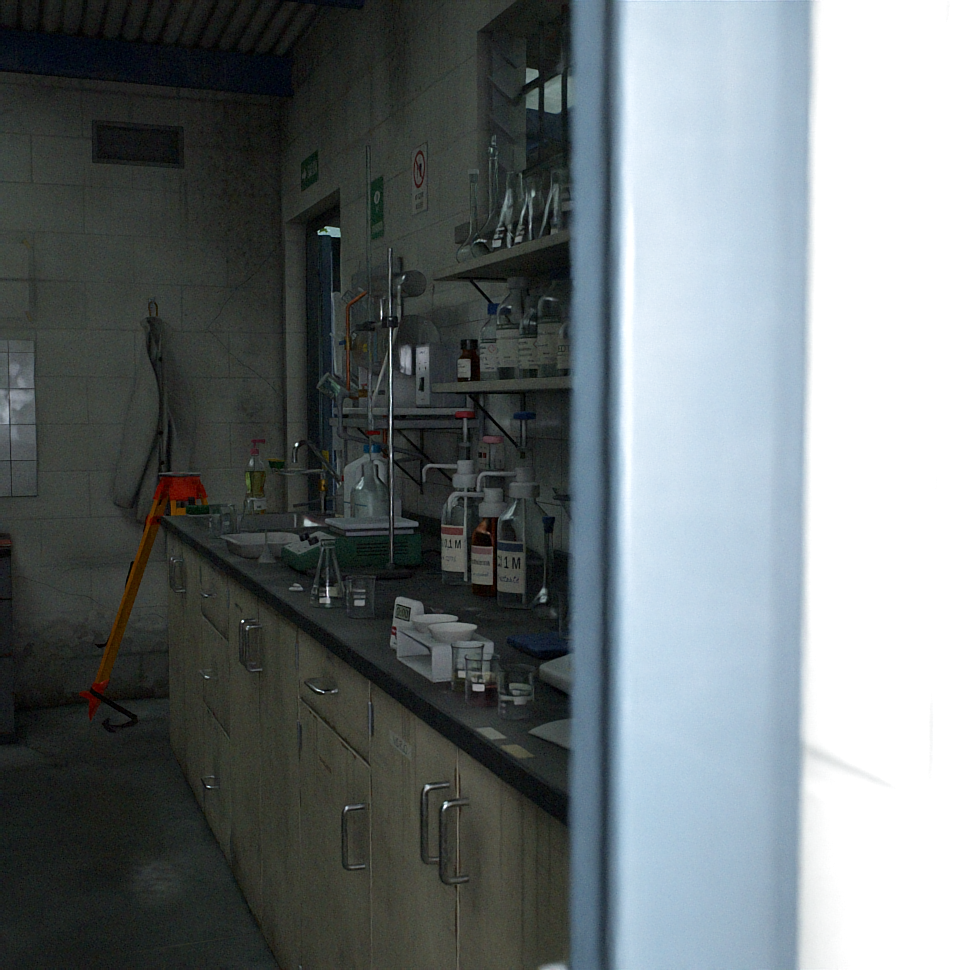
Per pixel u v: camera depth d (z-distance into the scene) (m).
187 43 5.057
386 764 1.842
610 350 0.267
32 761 4.486
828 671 0.256
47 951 2.921
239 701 3.010
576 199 0.281
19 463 5.208
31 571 5.255
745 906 0.253
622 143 0.234
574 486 0.286
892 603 0.237
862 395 0.244
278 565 2.945
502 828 1.412
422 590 2.543
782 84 0.252
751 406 0.247
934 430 0.225
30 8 4.633
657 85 0.235
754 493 0.248
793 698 0.261
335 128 4.627
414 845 1.723
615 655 0.242
